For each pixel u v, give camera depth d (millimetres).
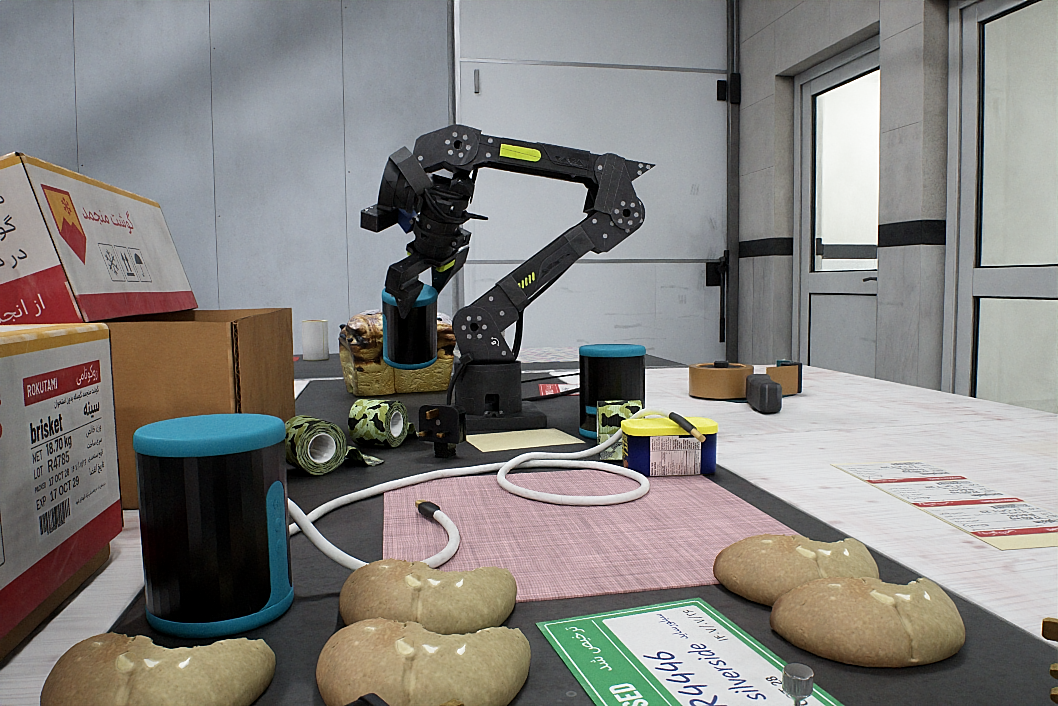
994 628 407
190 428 428
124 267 765
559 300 4565
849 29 3473
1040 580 470
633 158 4575
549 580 488
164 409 649
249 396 700
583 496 653
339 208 4435
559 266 1040
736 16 4539
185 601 406
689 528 588
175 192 4260
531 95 4431
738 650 391
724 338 4702
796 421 1039
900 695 343
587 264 4578
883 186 3282
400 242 4516
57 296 615
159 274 879
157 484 403
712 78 4623
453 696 325
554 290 4555
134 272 791
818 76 3967
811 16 3783
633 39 4513
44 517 416
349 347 1310
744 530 580
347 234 4456
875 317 3606
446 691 326
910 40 3061
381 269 4509
